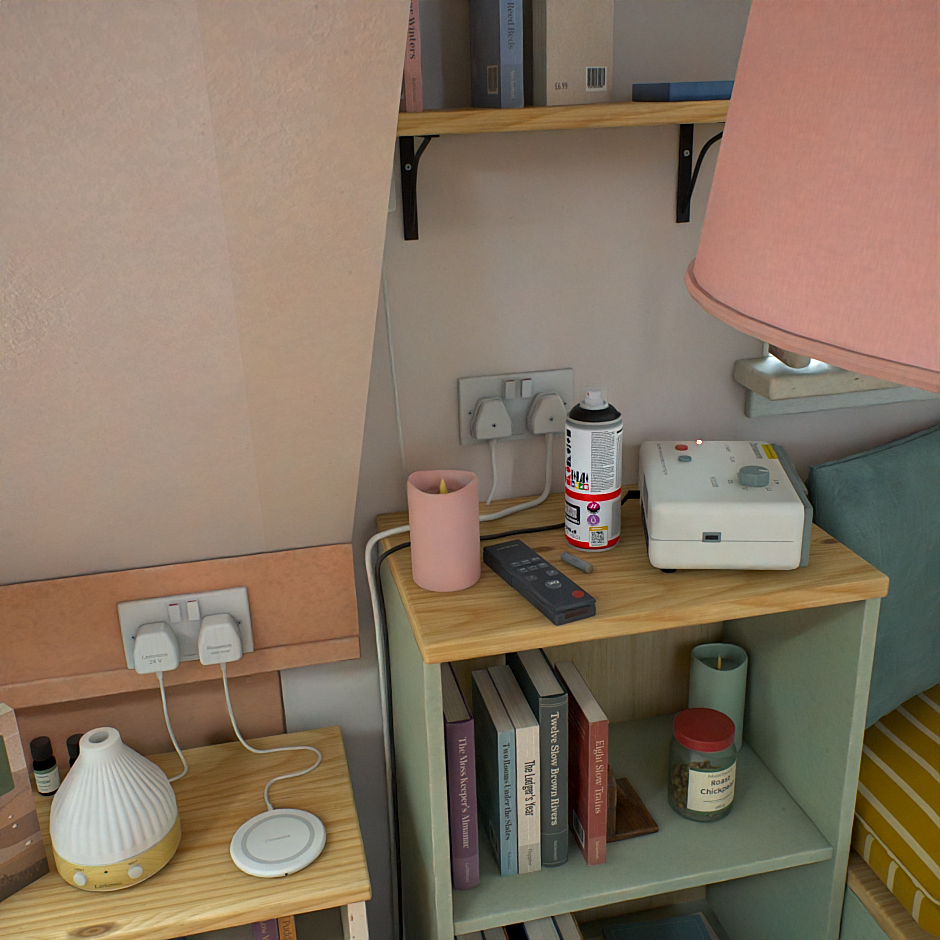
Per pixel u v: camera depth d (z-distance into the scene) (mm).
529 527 1247
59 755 1324
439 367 1261
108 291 683
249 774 1225
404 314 1228
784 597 1069
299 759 1250
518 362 1282
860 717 1167
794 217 238
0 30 477
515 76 1001
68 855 1031
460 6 1125
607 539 1171
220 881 1060
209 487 1019
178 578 1212
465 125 976
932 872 1161
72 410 824
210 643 1205
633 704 1492
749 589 1076
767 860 1221
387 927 1544
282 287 715
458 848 1170
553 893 1181
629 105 1006
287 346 791
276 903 1030
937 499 1315
